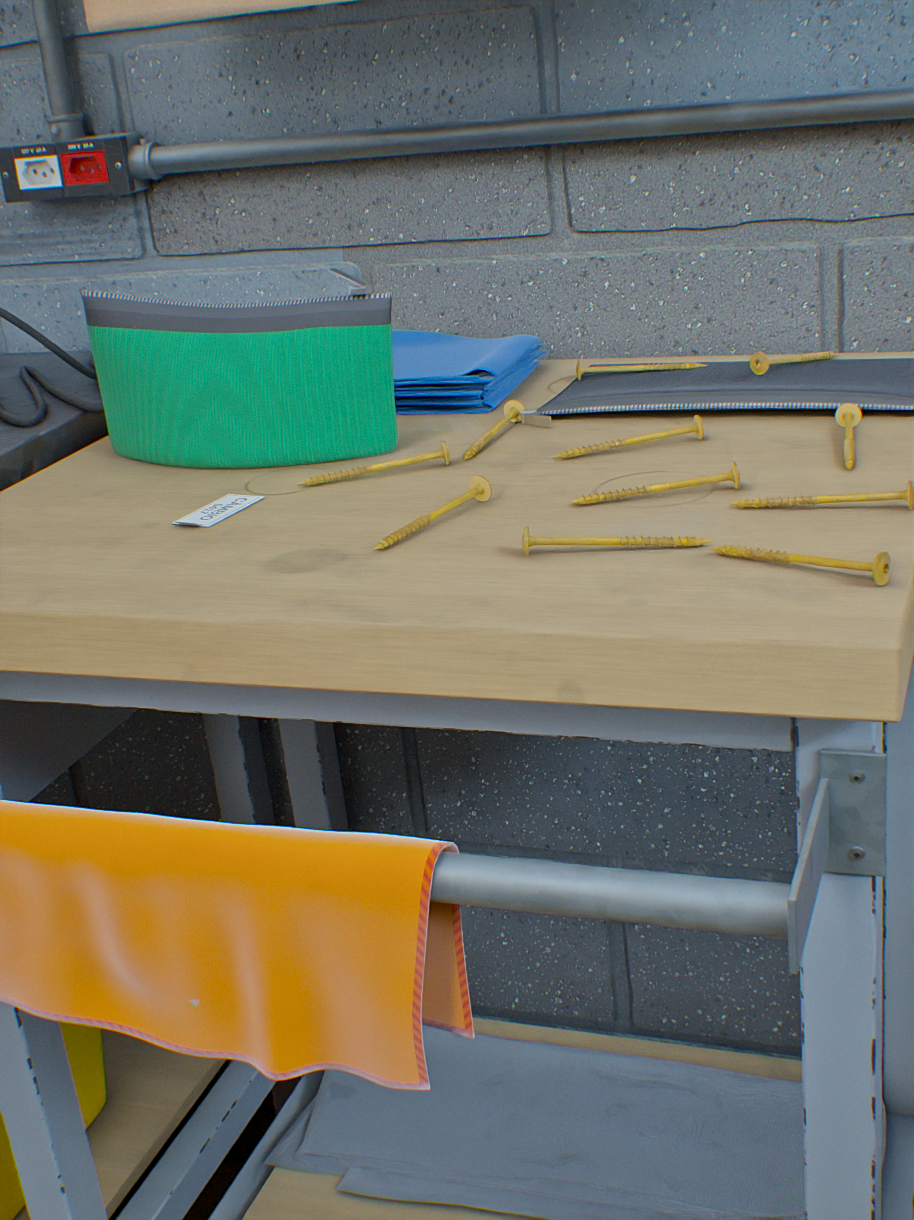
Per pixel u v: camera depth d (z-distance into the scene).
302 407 1.055
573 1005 1.574
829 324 1.230
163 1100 1.513
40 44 1.334
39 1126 1.078
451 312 1.333
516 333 1.320
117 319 1.103
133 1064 1.571
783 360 1.155
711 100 1.192
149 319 1.093
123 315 1.102
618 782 1.456
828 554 0.802
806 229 1.208
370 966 0.765
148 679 0.840
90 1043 1.468
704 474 0.954
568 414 1.125
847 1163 0.852
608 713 0.796
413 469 1.032
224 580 0.862
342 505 0.972
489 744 1.490
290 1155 1.419
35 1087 1.064
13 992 0.866
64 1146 1.096
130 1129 1.477
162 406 1.090
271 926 0.777
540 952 1.563
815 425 1.031
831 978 0.810
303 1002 0.795
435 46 1.249
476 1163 1.374
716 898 0.693
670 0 1.174
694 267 1.247
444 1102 1.454
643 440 1.018
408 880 0.740
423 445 1.086
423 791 1.537
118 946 0.819
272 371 1.052
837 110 1.133
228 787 1.534
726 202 1.218
